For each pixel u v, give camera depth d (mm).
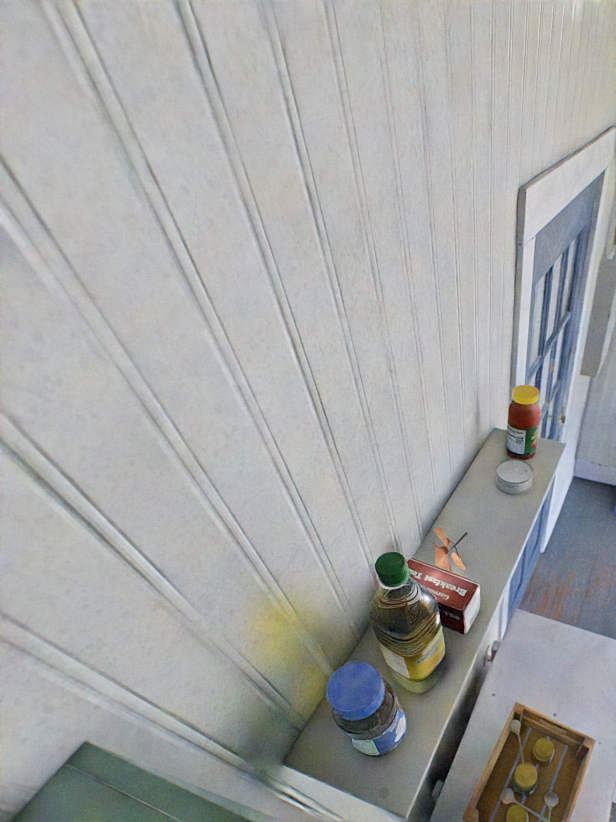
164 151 274
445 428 825
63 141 230
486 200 721
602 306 2130
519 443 996
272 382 405
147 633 355
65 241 241
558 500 3210
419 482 781
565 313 1678
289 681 567
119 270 269
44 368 248
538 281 1157
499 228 804
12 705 279
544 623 1718
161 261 289
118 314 274
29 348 239
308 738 622
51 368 251
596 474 3551
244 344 366
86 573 299
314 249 408
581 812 1300
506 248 864
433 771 1632
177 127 277
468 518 911
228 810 301
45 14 211
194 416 341
